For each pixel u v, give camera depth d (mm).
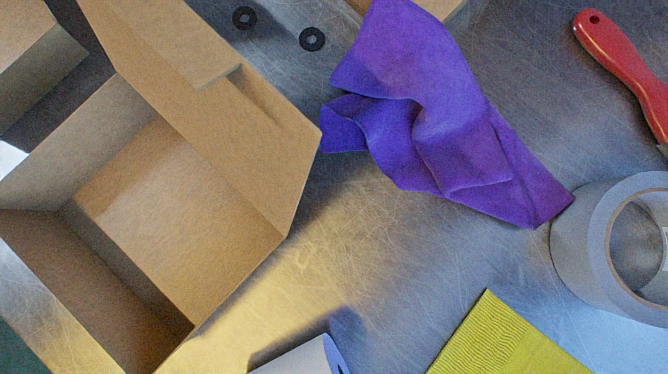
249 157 164
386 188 288
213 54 104
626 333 276
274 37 302
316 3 305
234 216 286
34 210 270
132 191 288
